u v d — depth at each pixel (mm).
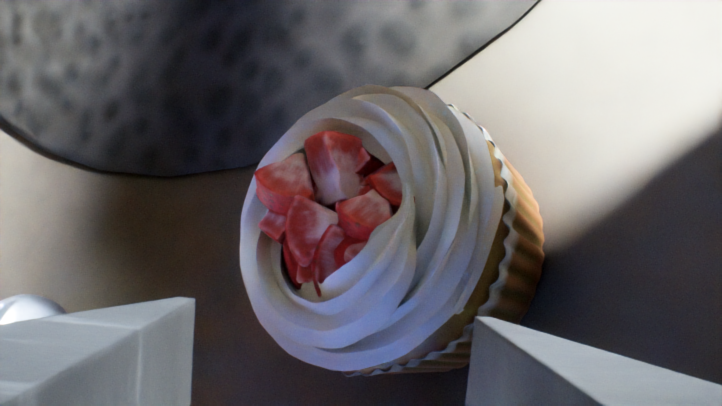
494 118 324
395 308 274
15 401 71
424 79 337
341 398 333
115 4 420
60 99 426
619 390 85
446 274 276
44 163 429
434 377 317
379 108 288
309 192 288
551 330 301
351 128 296
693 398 84
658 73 299
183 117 388
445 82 336
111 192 406
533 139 316
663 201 291
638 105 300
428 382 318
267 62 371
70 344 89
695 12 297
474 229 277
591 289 297
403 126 287
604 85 307
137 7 412
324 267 282
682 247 286
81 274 405
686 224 286
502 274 283
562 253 304
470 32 330
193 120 385
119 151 402
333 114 300
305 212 287
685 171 289
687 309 282
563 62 316
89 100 416
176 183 389
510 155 319
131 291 390
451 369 312
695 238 284
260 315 299
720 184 284
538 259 302
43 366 80
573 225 303
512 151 319
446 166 281
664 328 284
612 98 305
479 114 327
